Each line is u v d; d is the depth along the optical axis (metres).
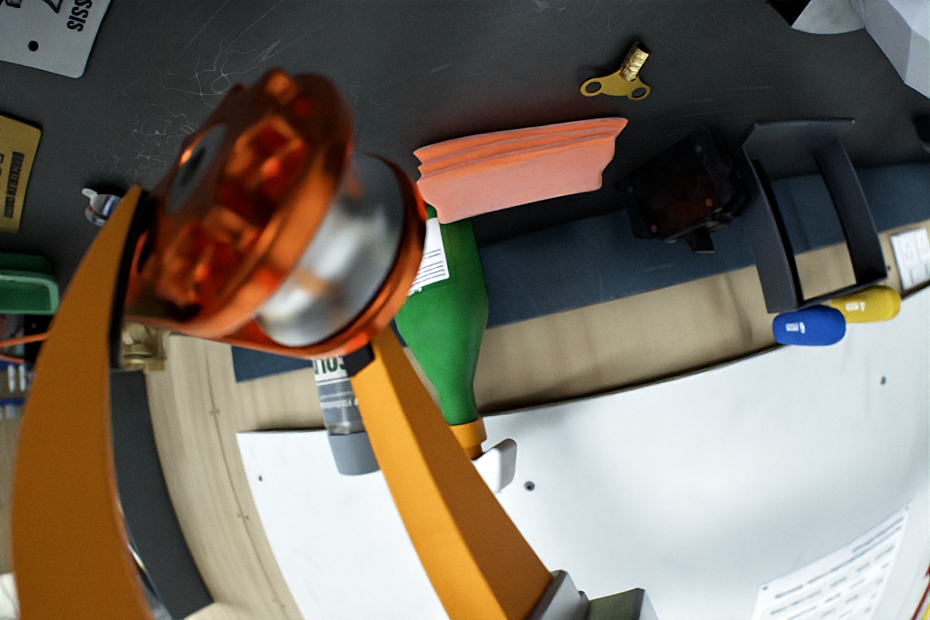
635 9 0.079
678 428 0.266
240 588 0.569
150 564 0.518
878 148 0.135
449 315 0.222
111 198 0.093
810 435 0.209
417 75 0.110
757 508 0.225
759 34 0.074
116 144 0.073
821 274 0.237
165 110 0.075
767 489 0.223
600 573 0.277
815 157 0.165
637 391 0.282
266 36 0.068
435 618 0.338
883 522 0.134
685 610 0.235
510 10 0.082
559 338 0.344
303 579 0.423
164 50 0.051
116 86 0.050
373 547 0.371
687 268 0.286
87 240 0.112
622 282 0.309
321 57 0.087
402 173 0.060
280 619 0.513
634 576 0.264
